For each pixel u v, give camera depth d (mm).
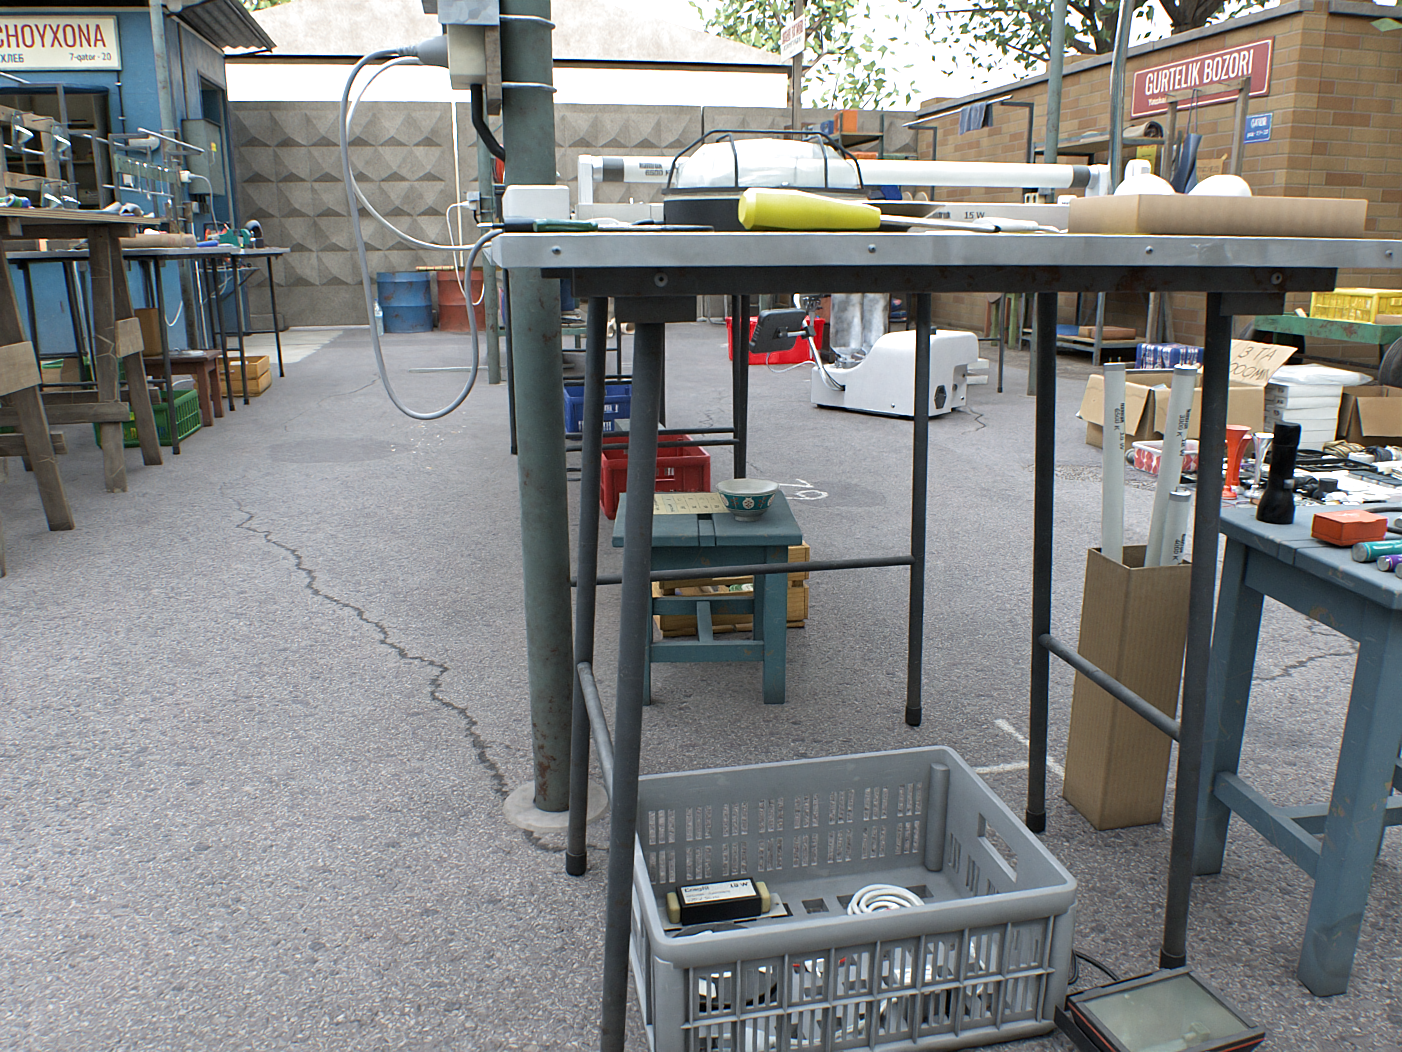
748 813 1201
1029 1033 993
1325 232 806
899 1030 968
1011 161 8383
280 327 9461
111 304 3249
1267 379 3663
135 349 3425
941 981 963
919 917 929
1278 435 1109
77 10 6728
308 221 9299
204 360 4399
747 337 2500
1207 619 968
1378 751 973
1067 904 959
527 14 1151
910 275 768
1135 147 6771
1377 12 5322
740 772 1185
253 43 8431
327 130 9116
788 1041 946
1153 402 3593
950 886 1229
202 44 7830
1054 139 4899
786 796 1205
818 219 722
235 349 5021
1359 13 5305
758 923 1166
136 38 6843
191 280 7303
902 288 770
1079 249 752
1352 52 5385
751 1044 968
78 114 8385
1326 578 993
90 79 6851
